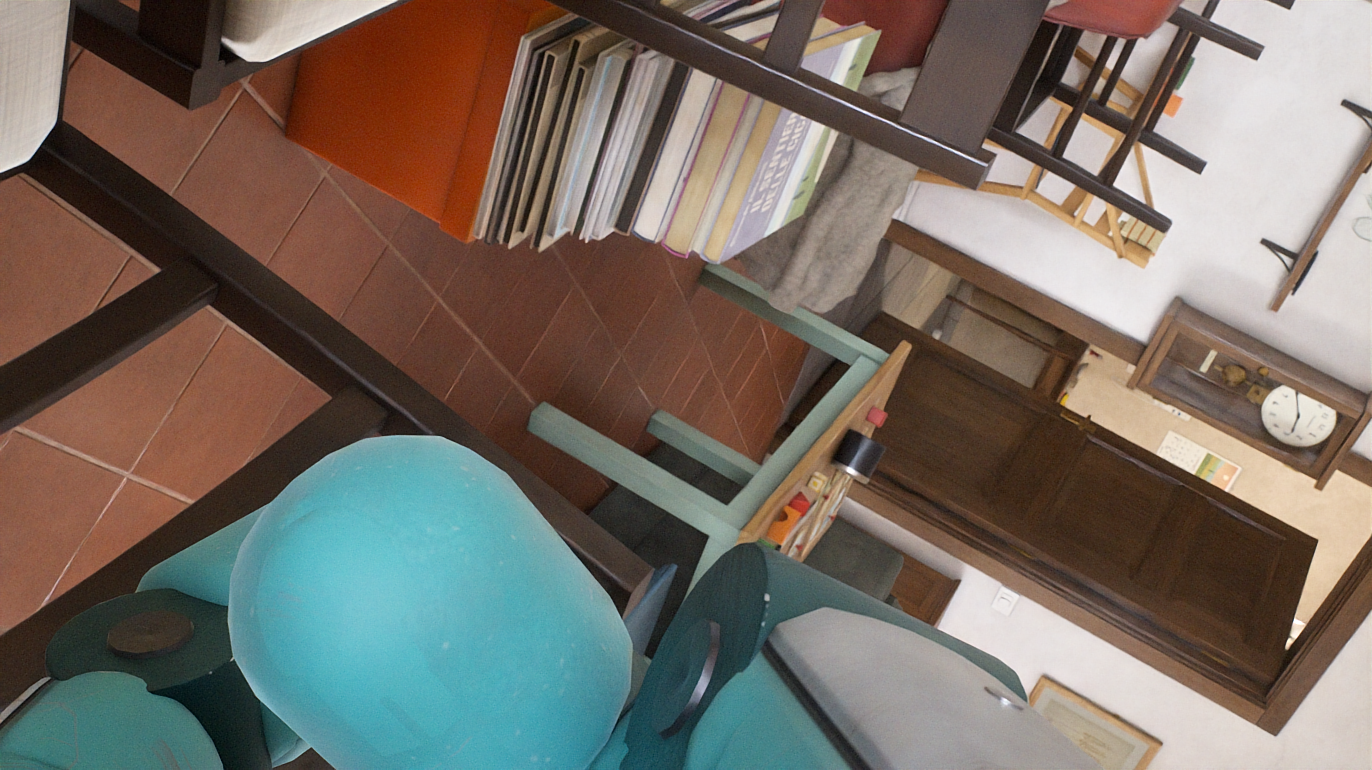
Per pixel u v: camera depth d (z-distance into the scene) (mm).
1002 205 5707
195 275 1017
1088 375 9440
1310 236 5242
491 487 105
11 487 2013
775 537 3636
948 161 1407
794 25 1405
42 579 2183
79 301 1946
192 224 1036
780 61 1421
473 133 2030
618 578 974
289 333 1009
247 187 2152
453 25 1992
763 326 5387
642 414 4558
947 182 5167
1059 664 6422
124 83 1818
